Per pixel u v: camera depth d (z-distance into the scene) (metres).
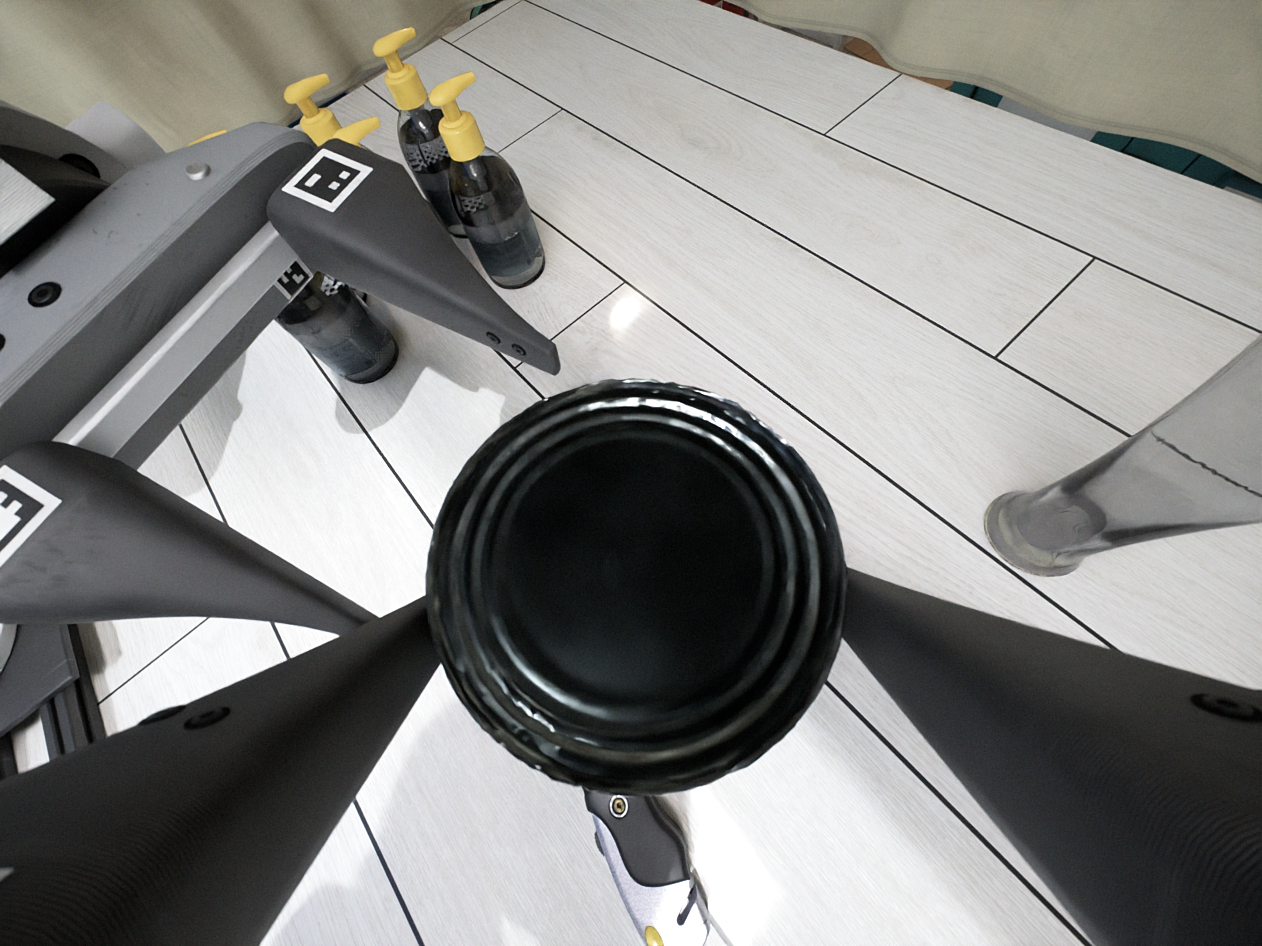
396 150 0.585
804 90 0.518
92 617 0.096
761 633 0.087
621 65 0.590
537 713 0.083
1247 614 0.270
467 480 0.103
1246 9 0.341
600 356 0.411
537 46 0.637
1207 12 0.350
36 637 0.348
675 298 0.425
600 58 0.603
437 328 0.452
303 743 0.057
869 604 0.082
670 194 0.481
